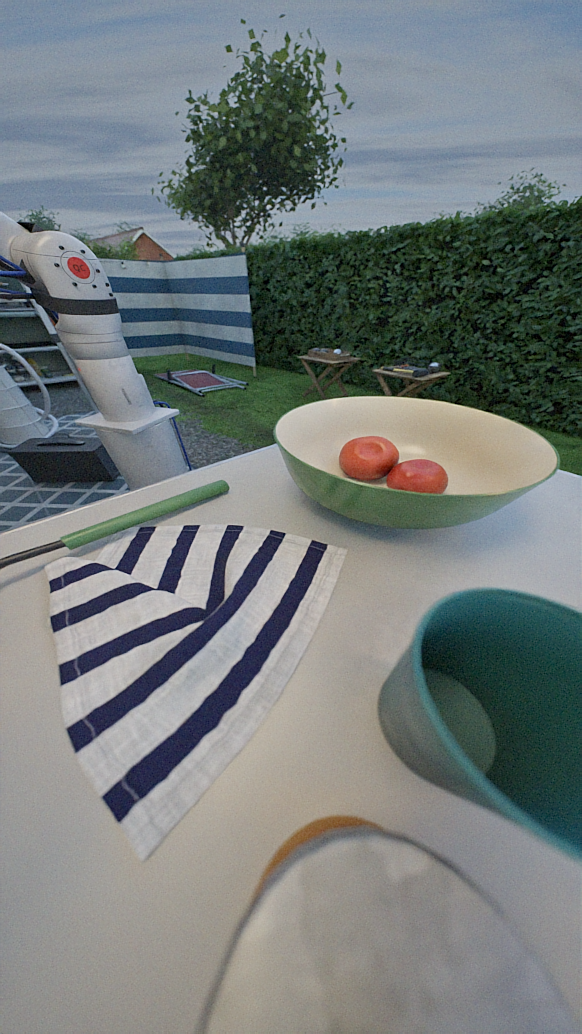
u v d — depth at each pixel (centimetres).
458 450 35.0
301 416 33.4
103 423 57.2
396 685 11.8
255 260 305.4
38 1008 9.3
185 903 10.9
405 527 23.5
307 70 994.0
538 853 12.0
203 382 302.4
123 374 52.3
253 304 345.6
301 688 16.9
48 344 272.7
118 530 26.1
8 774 13.8
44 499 133.8
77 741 14.7
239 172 1212.1
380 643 19.2
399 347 251.7
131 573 23.6
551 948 10.2
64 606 20.3
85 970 9.8
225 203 1331.1
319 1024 6.1
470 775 7.0
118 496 32.5
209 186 1270.2
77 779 13.6
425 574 24.0
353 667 17.9
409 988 6.4
